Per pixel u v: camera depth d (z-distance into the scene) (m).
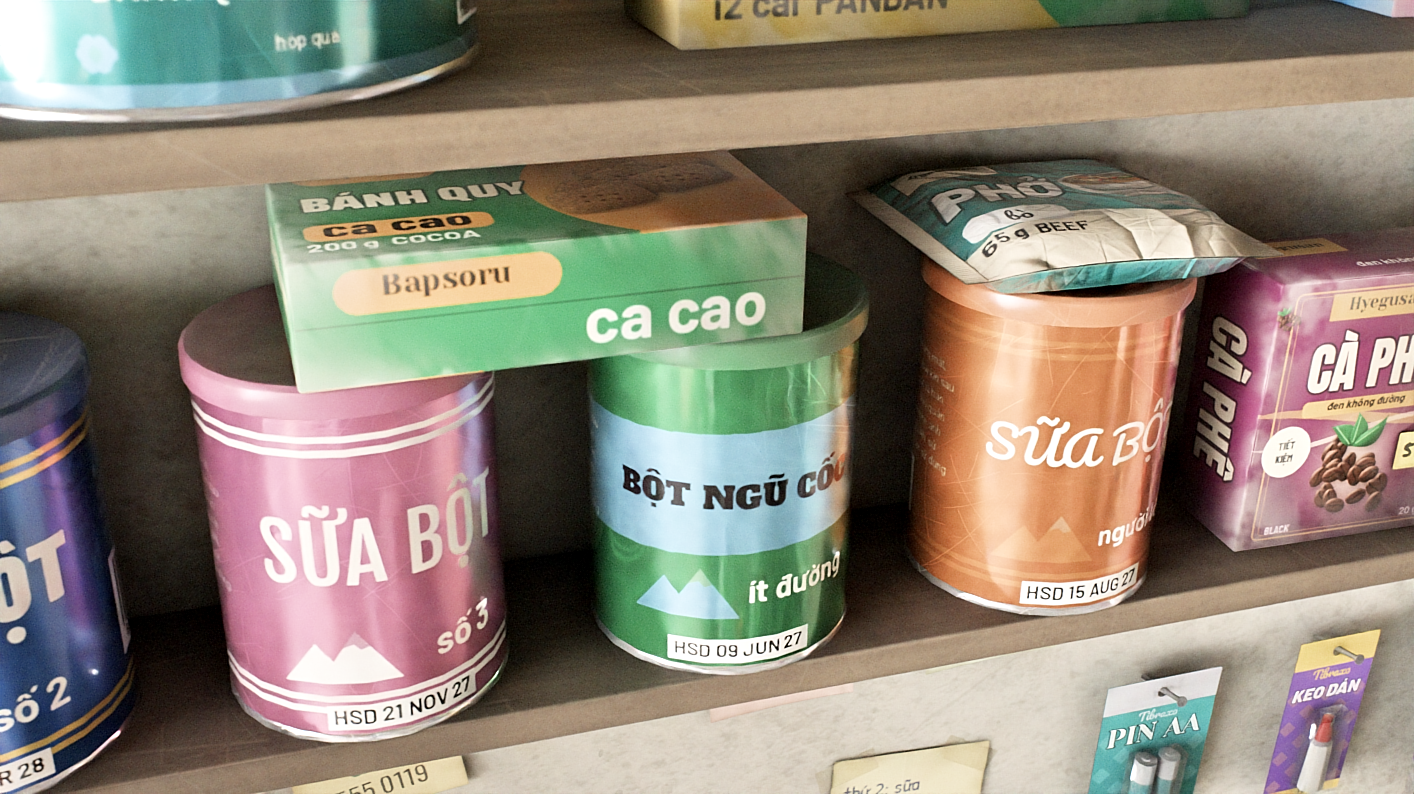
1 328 0.615
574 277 0.571
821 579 0.680
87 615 0.599
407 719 0.632
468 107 0.445
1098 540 0.710
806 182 0.734
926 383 0.726
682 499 0.643
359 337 0.553
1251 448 0.756
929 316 0.715
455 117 0.441
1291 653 0.977
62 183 0.414
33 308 0.645
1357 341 0.744
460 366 0.571
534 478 0.753
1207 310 0.780
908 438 0.814
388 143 0.438
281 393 0.561
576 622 0.714
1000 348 0.678
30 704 0.584
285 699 0.626
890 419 0.805
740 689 0.681
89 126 0.420
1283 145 0.812
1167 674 0.950
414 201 0.603
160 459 0.689
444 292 0.557
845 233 0.752
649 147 0.463
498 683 0.669
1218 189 0.811
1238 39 0.552
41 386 0.560
